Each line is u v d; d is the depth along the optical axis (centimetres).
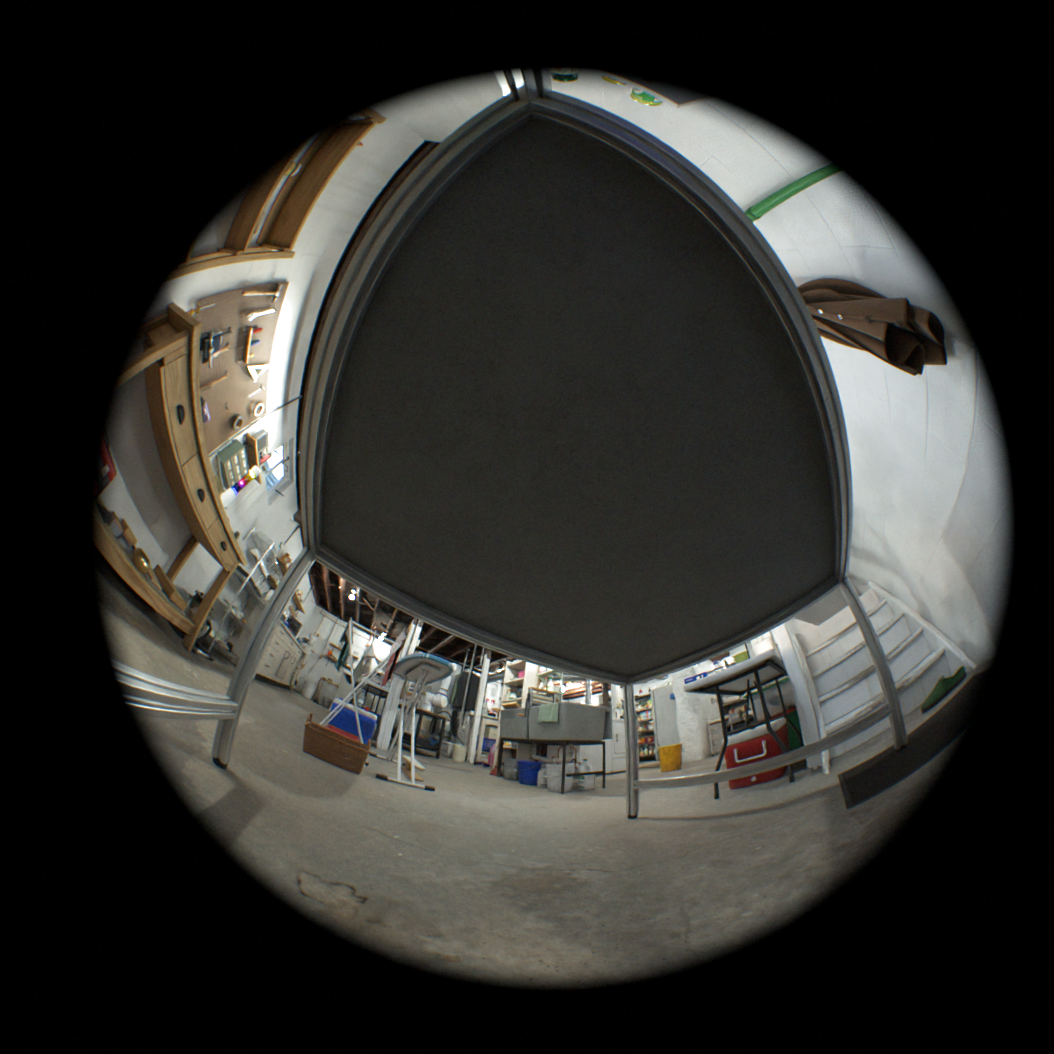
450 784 119.8
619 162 9.2
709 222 13.8
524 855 35.8
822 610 212.1
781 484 43.5
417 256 20.6
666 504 50.0
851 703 56.3
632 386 35.3
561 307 27.8
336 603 478.3
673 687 370.4
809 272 26.1
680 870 19.0
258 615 169.2
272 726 57.7
